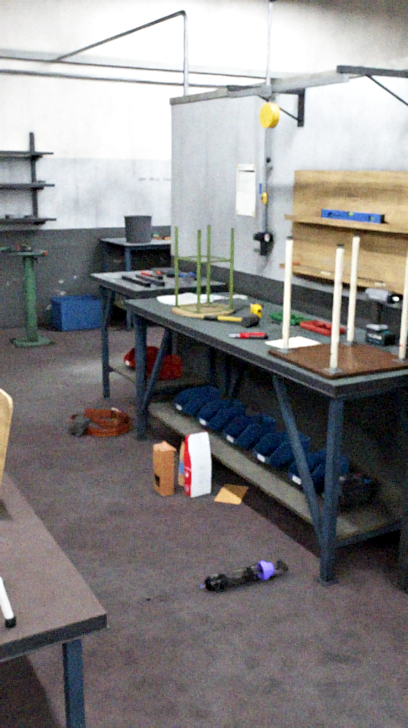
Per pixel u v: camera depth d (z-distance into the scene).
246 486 3.917
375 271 3.535
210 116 4.749
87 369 6.142
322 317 3.971
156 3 7.622
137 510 3.633
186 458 3.769
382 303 3.307
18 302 7.652
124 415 4.805
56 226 7.659
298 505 3.248
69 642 1.830
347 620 2.764
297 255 4.069
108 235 7.955
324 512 2.953
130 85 7.690
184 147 5.104
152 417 4.981
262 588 2.969
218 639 2.646
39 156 7.134
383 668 2.501
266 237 4.257
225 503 3.717
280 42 8.412
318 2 8.528
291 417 3.121
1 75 7.063
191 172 5.058
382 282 3.454
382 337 3.306
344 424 3.914
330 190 3.757
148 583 2.998
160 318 3.976
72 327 7.555
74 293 7.922
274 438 3.753
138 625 2.723
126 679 2.436
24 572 1.978
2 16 6.947
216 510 3.640
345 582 3.018
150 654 2.561
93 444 4.489
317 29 8.604
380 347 3.304
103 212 7.868
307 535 3.401
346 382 2.759
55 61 7.272
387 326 3.536
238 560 3.179
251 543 3.324
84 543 3.310
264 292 4.439
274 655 2.562
